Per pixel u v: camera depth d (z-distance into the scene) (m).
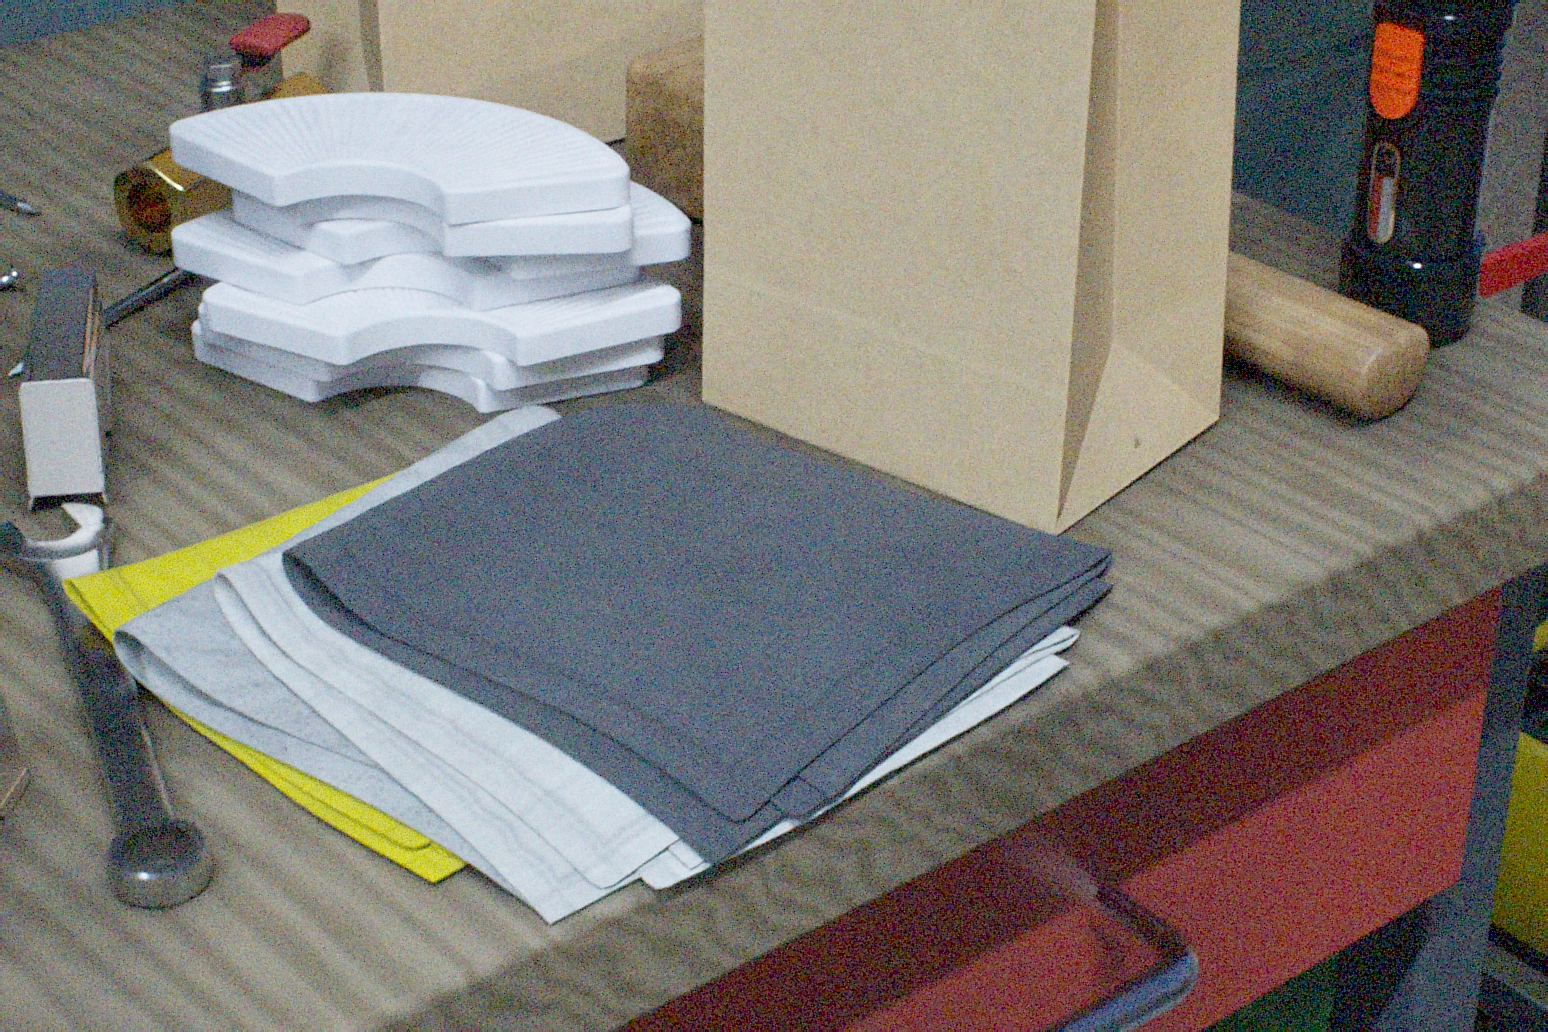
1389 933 0.927
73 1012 0.580
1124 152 0.733
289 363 0.804
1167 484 0.770
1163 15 0.722
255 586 0.683
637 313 0.795
